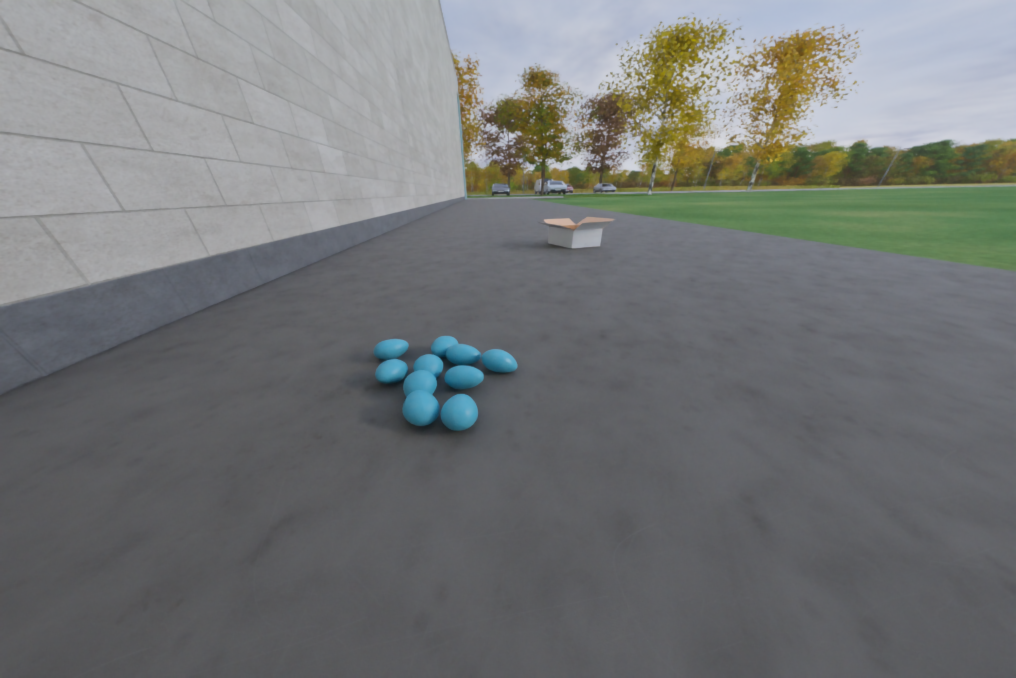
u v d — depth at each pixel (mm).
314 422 559
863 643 277
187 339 896
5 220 670
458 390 642
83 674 268
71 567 346
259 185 1441
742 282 1335
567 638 284
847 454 472
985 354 740
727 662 268
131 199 913
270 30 1575
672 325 928
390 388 653
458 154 14672
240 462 478
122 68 907
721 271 1516
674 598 310
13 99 691
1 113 672
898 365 702
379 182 3134
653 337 856
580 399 608
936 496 406
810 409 569
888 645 276
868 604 303
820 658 269
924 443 490
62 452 503
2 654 280
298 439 521
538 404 596
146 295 940
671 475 443
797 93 24612
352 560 347
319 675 265
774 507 396
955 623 289
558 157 25659
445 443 507
